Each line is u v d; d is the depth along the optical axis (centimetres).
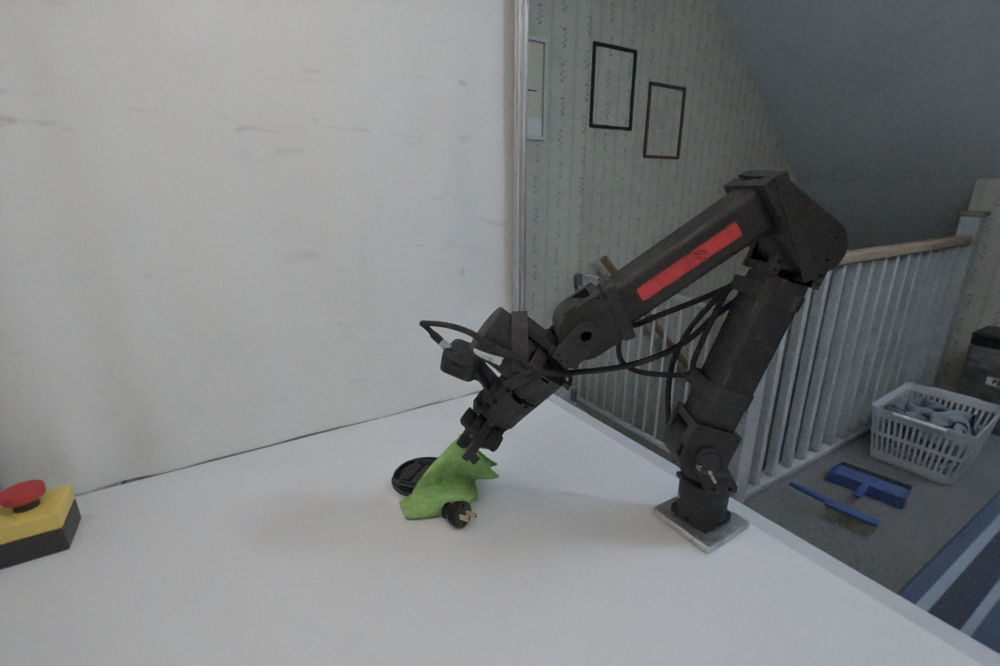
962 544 154.3
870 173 272.3
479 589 50.6
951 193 253.3
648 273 48.6
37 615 47.5
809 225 45.8
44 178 57.4
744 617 47.2
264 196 70.4
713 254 48.2
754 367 51.8
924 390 219.9
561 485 68.5
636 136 228.6
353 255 79.0
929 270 225.0
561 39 194.8
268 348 75.8
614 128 219.0
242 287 71.4
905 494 180.1
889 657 43.2
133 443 69.1
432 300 89.5
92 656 43.3
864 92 232.3
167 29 59.6
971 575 141.9
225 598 49.5
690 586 50.9
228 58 63.9
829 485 186.3
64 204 58.8
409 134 79.5
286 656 43.3
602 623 46.6
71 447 64.9
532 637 45.1
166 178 63.4
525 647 44.1
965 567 144.9
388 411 89.6
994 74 193.9
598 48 204.8
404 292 85.9
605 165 223.0
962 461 179.7
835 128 259.6
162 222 64.4
